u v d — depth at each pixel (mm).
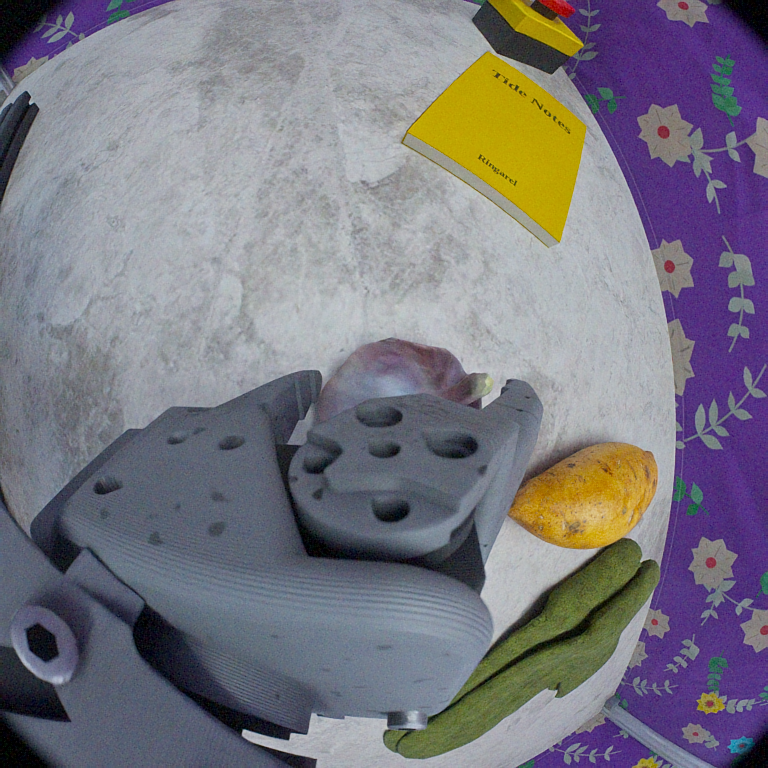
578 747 185
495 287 148
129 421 102
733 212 108
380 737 135
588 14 105
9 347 77
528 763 191
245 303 116
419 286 137
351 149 126
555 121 154
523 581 158
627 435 182
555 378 159
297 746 118
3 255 69
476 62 137
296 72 115
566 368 162
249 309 117
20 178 64
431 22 139
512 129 142
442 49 141
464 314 143
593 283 170
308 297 123
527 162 144
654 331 193
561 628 143
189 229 108
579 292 166
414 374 93
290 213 120
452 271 141
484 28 146
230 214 113
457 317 142
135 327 103
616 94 150
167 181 102
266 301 119
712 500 167
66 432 91
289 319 121
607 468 126
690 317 177
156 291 105
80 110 73
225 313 114
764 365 116
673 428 206
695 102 87
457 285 142
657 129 136
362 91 127
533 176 145
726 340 148
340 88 123
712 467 169
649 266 194
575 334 164
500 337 149
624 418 180
